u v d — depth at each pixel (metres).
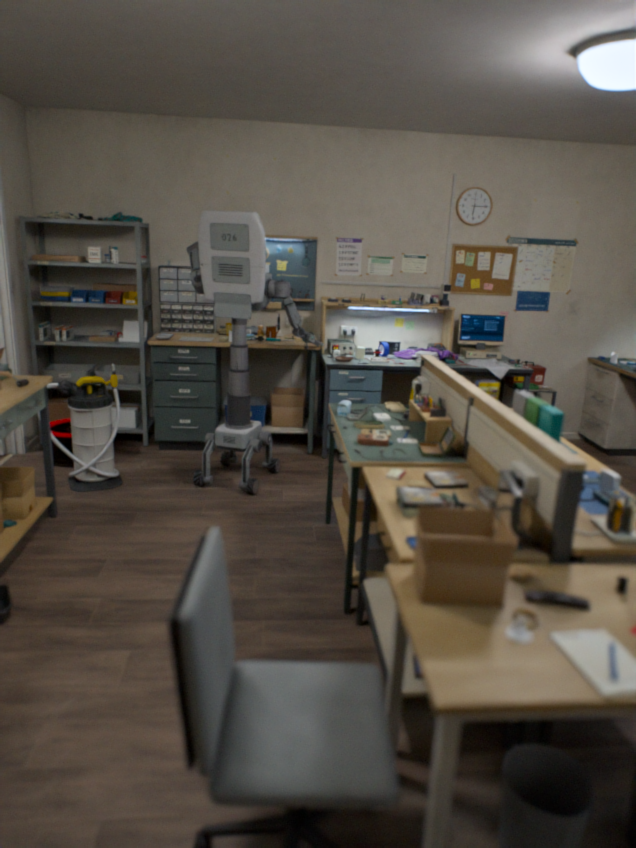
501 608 1.611
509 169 5.010
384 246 5.097
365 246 5.084
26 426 4.734
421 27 2.593
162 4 2.471
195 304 4.940
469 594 1.606
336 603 2.914
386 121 4.542
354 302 5.051
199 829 1.766
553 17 2.419
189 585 1.422
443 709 1.260
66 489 4.073
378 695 1.677
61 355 5.121
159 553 3.301
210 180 4.837
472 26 2.555
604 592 1.711
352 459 2.629
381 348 5.075
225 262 3.843
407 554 1.852
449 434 2.770
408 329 5.313
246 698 1.634
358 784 1.398
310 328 5.237
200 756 1.351
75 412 3.976
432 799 1.380
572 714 1.344
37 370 4.732
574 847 1.618
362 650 2.583
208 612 1.379
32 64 3.441
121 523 3.626
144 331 4.936
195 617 1.284
